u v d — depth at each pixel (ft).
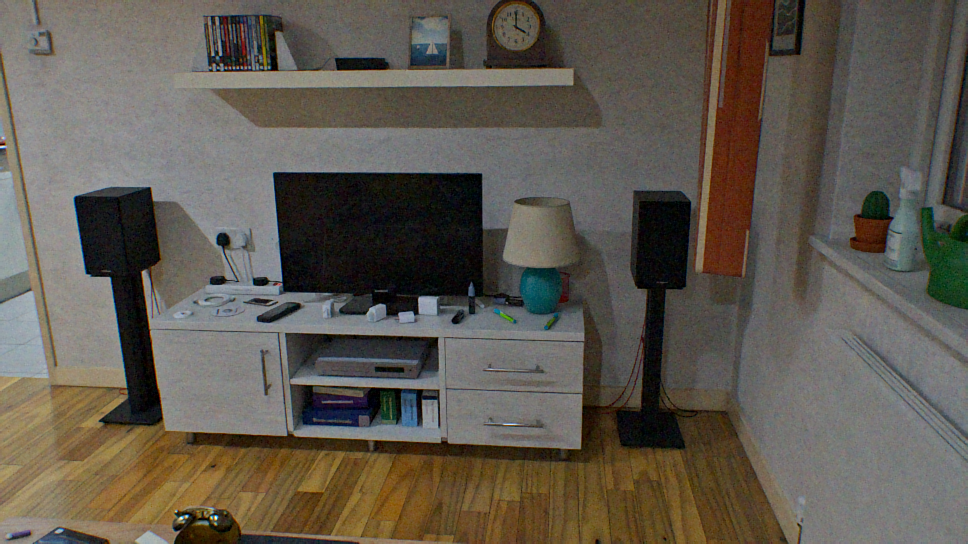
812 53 6.597
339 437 8.424
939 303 4.405
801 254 6.794
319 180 8.271
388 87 8.905
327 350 8.652
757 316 8.266
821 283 6.260
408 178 8.153
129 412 9.554
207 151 9.372
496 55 8.105
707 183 6.013
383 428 8.502
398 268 8.450
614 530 7.107
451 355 7.982
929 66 5.528
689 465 8.245
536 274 8.192
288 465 8.335
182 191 9.555
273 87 8.282
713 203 6.032
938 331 4.060
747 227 5.986
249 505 7.579
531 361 7.899
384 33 8.739
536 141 8.885
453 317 8.042
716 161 5.933
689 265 9.089
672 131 8.680
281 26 8.707
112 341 10.268
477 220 8.192
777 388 7.460
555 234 7.890
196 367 8.367
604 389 9.602
